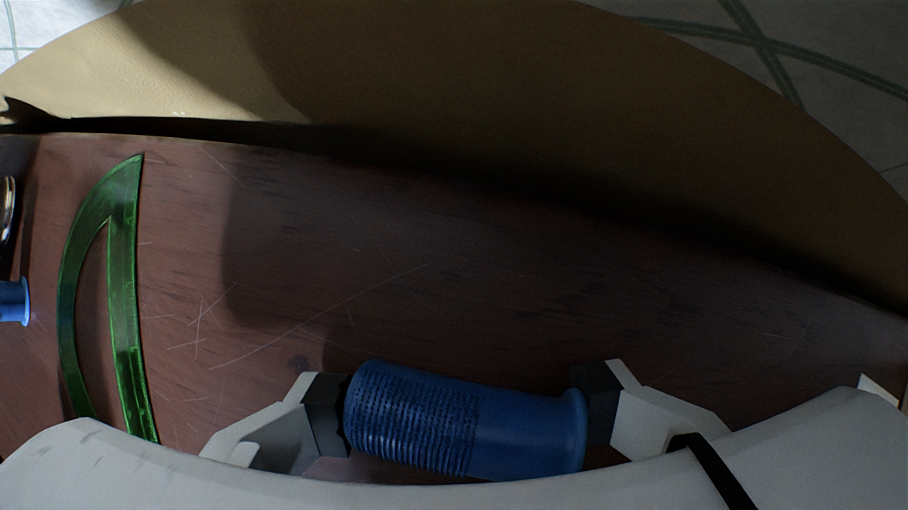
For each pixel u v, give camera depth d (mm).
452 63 69
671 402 72
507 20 53
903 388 114
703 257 110
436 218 106
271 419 68
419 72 75
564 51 57
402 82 80
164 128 134
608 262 108
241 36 62
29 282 92
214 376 99
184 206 102
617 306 107
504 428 76
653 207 131
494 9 50
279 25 59
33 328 91
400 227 106
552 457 73
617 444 82
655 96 63
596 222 109
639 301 107
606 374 88
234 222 103
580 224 108
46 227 96
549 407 81
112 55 60
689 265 109
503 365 104
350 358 102
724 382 107
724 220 120
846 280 139
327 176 106
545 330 105
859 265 108
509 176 137
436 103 89
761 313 110
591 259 108
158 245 101
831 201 71
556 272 107
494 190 109
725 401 106
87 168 100
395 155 138
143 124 128
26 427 82
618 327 106
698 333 108
